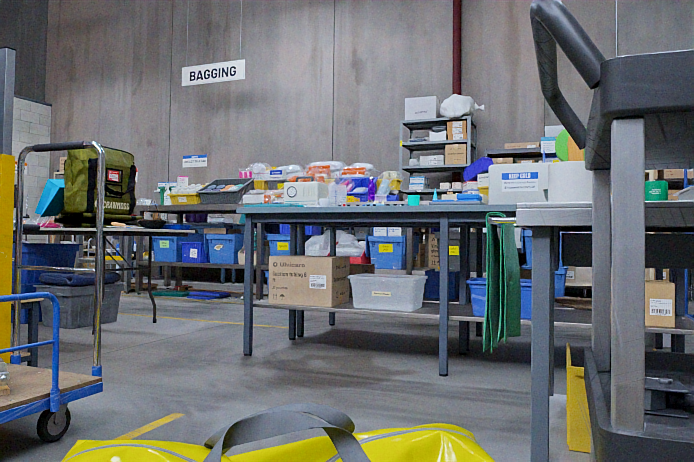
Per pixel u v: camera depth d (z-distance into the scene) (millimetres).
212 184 6306
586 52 544
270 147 8692
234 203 5963
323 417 940
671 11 6659
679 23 6623
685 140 642
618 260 525
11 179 2265
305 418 911
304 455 983
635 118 523
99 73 10086
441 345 2737
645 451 500
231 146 8963
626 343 520
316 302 3101
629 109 515
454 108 6734
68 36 10414
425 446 936
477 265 3901
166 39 9529
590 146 727
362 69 8151
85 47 10239
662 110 505
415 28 7866
